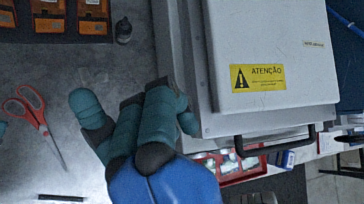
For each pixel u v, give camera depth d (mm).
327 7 527
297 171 1777
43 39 459
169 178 83
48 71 463
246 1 376
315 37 433
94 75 497
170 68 431
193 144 408
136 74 531
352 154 2057
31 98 447
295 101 396
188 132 153
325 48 441
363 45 480
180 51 415
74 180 463
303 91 405
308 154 749
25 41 446
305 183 1801
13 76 438
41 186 439
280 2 406
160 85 121
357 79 494
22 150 433
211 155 580
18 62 444
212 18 349
